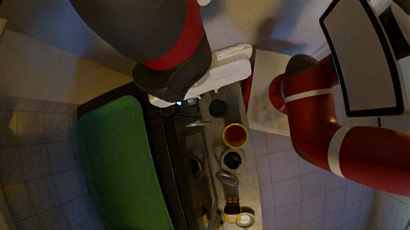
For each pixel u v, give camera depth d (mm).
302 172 1311
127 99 314
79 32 330
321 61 295
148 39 86
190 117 429
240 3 406
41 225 170
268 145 1392
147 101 324
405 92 532
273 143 1383
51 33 260
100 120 351
